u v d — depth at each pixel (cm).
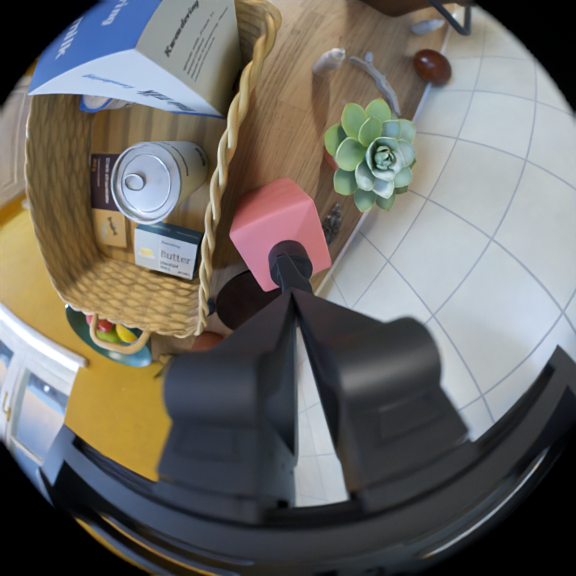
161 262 24.1
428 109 16.1
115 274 23.8
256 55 6.6
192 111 13.6
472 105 8.9
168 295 26.4
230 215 26.5
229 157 11.6
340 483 15.9
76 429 16.2
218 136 18.8
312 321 5.5
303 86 16.3
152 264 24.0
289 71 14.7
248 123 18.9
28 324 21.7
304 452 26.4
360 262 28.6
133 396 36.8
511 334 7.1
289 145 21.5
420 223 18.9
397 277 21.2
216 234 28.0
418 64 10.7
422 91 15.5
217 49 5.5
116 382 36.5
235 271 32.9
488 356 8.6
